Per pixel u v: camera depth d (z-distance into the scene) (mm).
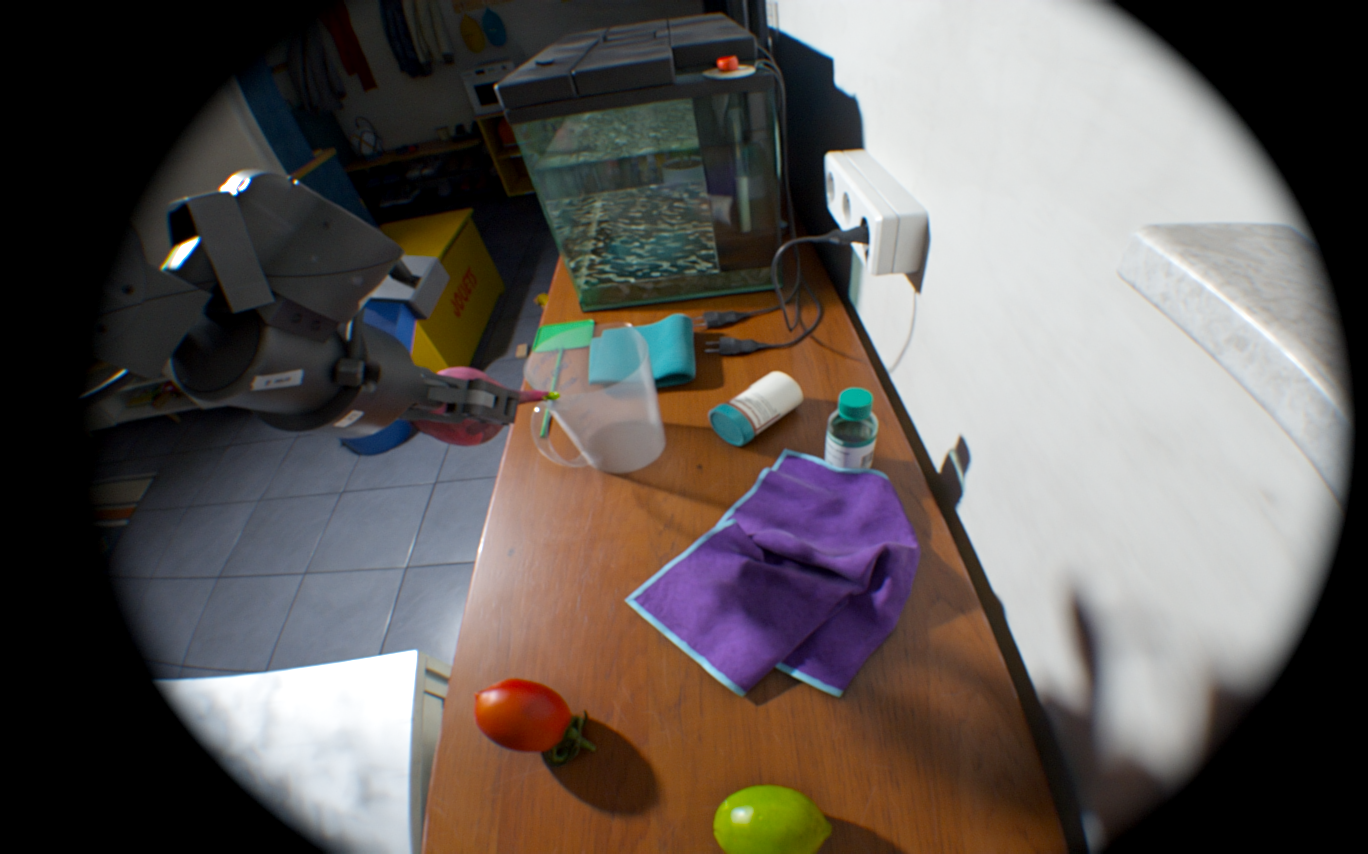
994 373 399
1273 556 176
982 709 370
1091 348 280
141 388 2079
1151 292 146
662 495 550
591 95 574
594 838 334
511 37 2939
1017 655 415
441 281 332
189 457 1908
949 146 397
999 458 412
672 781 359
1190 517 223
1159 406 236
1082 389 295
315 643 1290
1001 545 427
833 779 349
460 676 430
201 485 1781
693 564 484
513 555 515
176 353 200
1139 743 260
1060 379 315
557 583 488
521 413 668
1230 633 199
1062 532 335
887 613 417
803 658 408
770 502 526
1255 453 183
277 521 1615
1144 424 248
